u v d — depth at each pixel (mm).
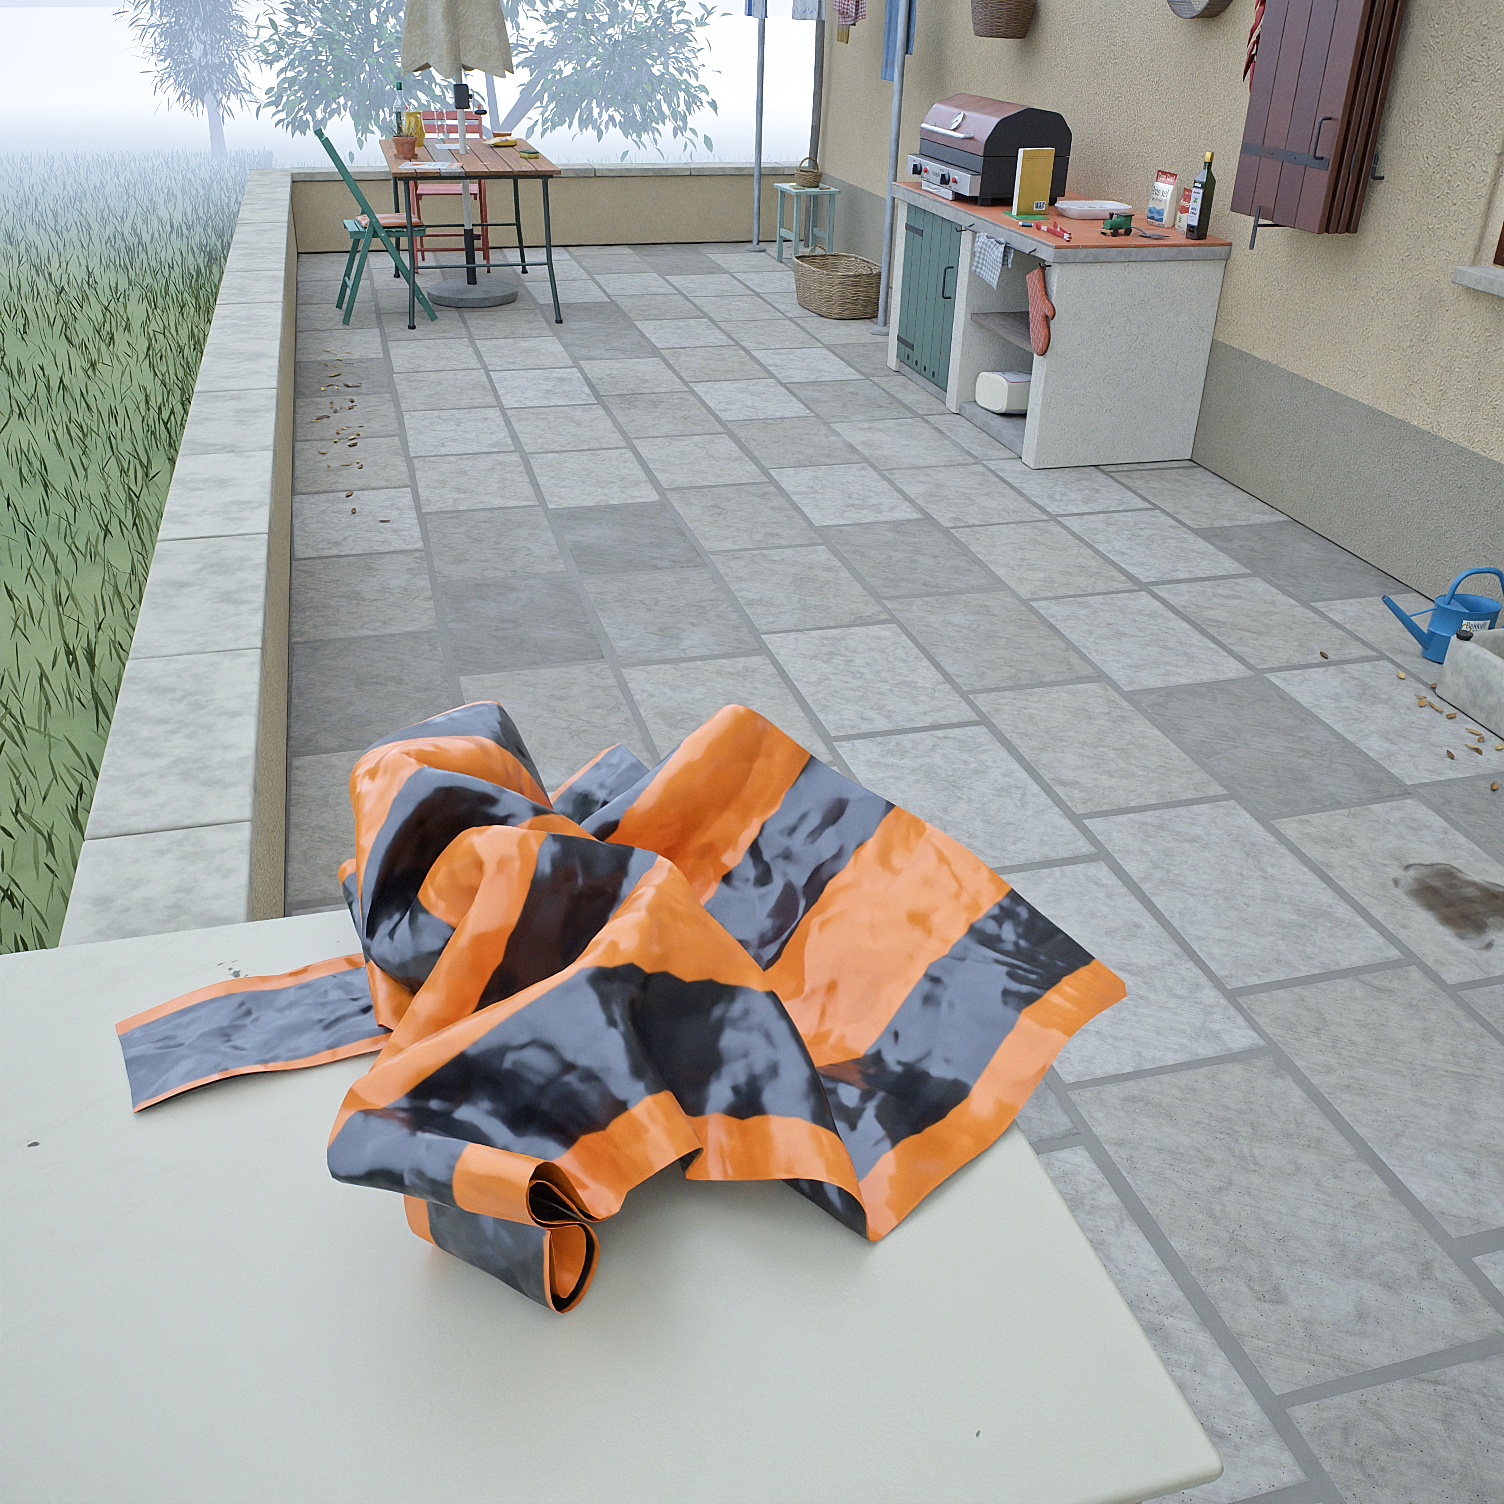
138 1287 380
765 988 417
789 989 495
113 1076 452
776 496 4848
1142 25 5305
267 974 499
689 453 5245
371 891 445
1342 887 2854
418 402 5755
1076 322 4933
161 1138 429
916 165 5835
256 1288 382
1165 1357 1866
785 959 504
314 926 525
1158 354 5081
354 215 8530
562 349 6588
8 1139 426
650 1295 383
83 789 3021
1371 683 3685
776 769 530
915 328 6084
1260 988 2562
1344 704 3574
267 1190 412
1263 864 2918
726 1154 402
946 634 3880
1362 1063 2387
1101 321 4957
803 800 536
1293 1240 2048
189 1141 428
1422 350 4110
